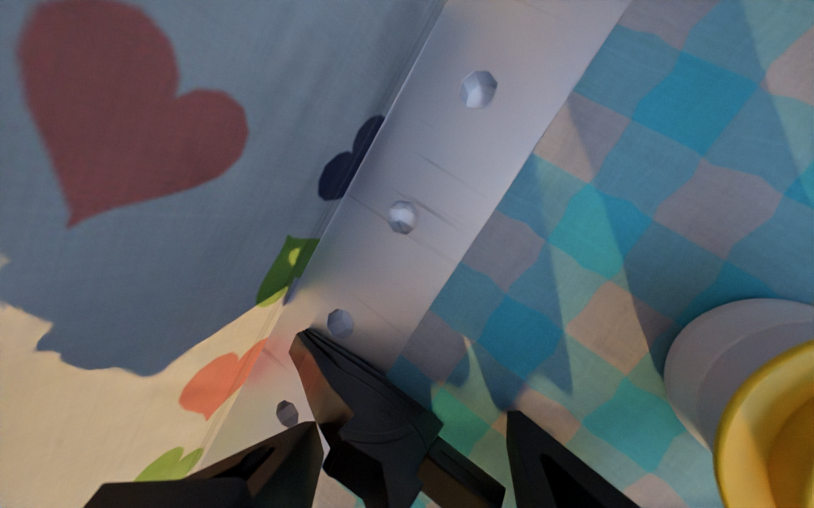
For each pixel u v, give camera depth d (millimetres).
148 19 57
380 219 137
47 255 65
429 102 127
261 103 84
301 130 100
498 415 125
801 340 69
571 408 117
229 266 108
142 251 80
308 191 120
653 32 103
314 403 124
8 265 60
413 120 130
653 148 104
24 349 71
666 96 103
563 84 112
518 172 118
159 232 81
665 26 102
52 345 76
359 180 139
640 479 111
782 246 96
